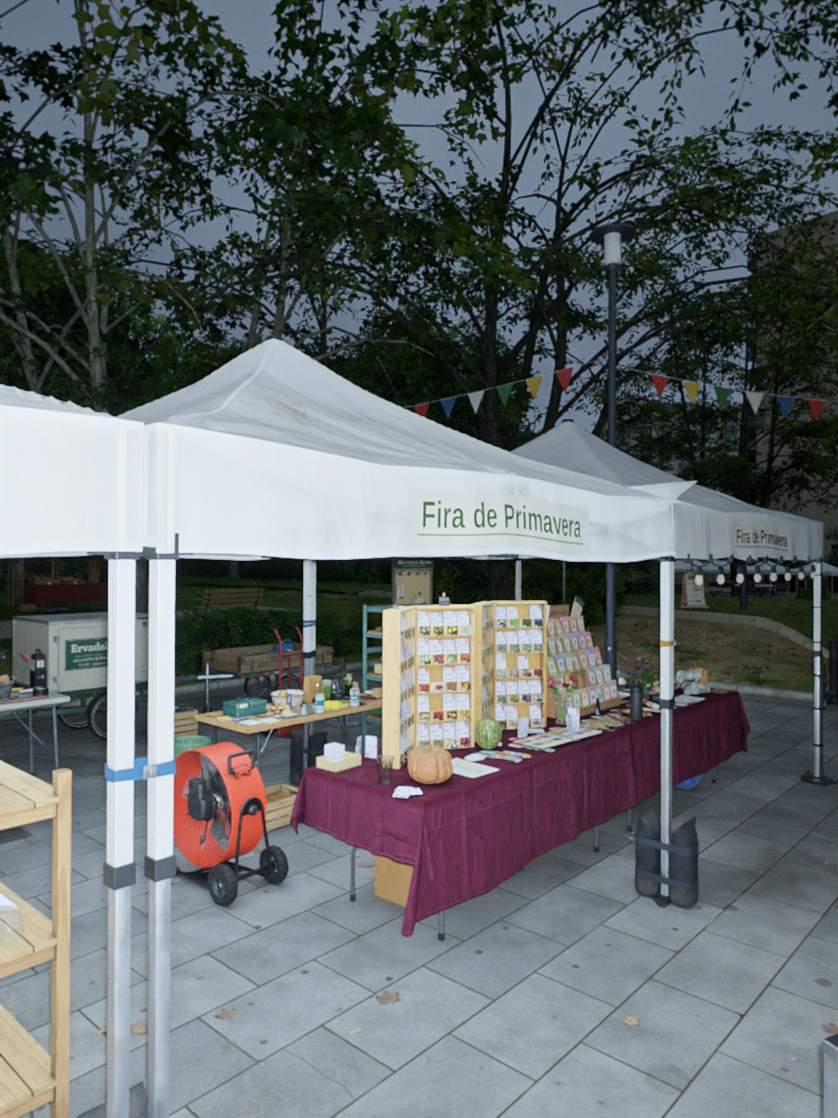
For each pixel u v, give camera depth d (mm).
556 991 3237
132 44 6952
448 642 4453
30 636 7430
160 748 1877
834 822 5356
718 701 6064
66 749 7276
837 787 6189
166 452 1877
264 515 2069
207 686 8828
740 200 11218
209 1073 2710
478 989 3250
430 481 2615
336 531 2279
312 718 5276
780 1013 3089
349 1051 2835
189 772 4590
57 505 1705
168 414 2868
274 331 12130
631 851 4802
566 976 3354
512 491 2966
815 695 6369
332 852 4758
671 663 4098
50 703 5920
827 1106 1482
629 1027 2990
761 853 4781
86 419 1757
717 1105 2564
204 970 3386
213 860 4347
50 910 3955
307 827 5197
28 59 10844
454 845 3560
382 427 3392
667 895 4073
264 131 7669
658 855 4155
